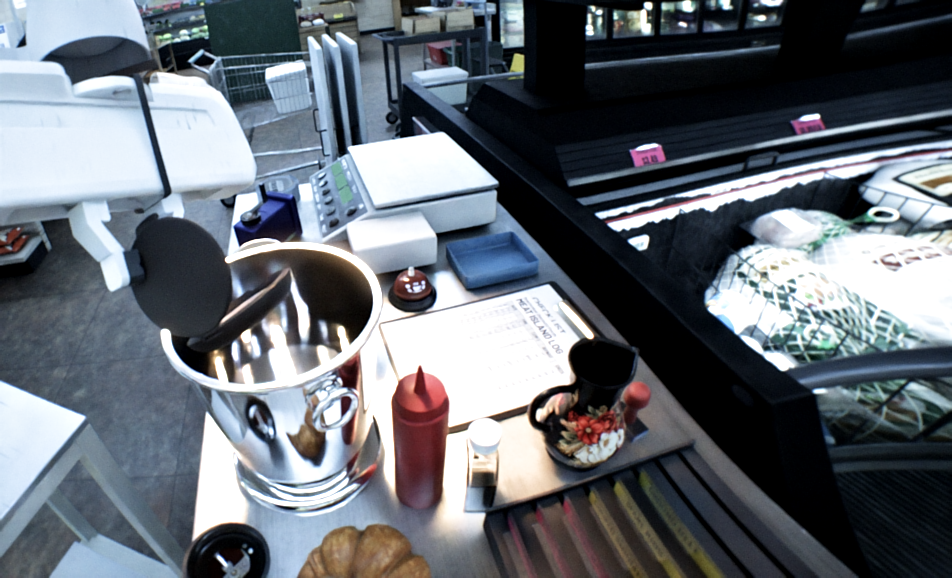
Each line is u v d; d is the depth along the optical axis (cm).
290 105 297.7
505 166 110.5
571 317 64.0
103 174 23.1
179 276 23.4
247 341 54.3
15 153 19.8
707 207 112.9
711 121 96.9
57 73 21.8
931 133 97.1
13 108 20.6
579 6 102.6
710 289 101.0
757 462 43.4
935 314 78.1
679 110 99.3
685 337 54.3
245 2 552.6
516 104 110.7
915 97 97.7
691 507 35.1
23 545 114.8
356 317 50.1
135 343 201.3
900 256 84.8
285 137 440.9
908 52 106.7
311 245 51.1
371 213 88.0
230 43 572.3
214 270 22.9
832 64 107.4
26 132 20.5
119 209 26.3
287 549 41.6
